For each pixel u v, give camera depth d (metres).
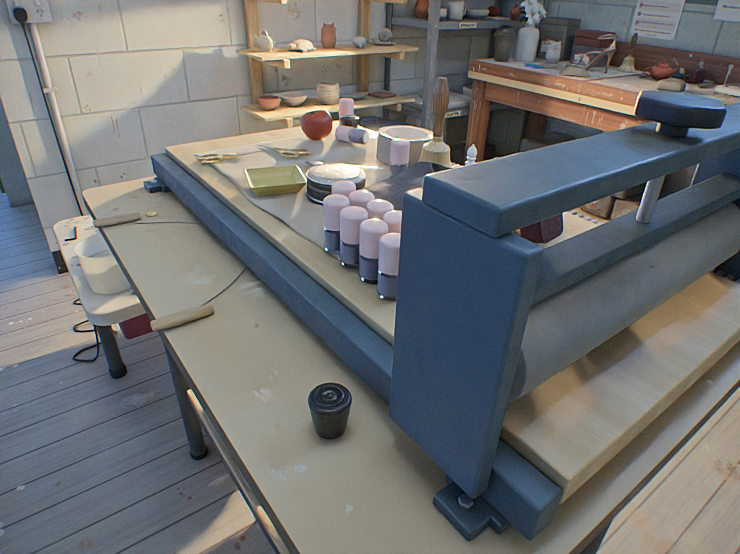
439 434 0.362
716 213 0.526
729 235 0.521
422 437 0.383
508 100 2.247
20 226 2.306
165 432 1.302
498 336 0.281
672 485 1.209
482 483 0.348
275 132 1.048
